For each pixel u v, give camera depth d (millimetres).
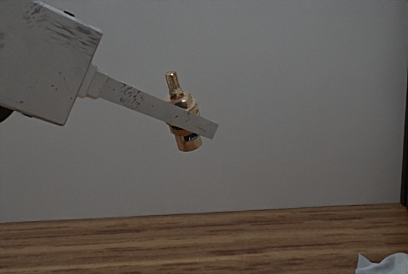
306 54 895
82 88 334
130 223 920
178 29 875
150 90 895
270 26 881
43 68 318
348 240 845
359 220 907
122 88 364
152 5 864
